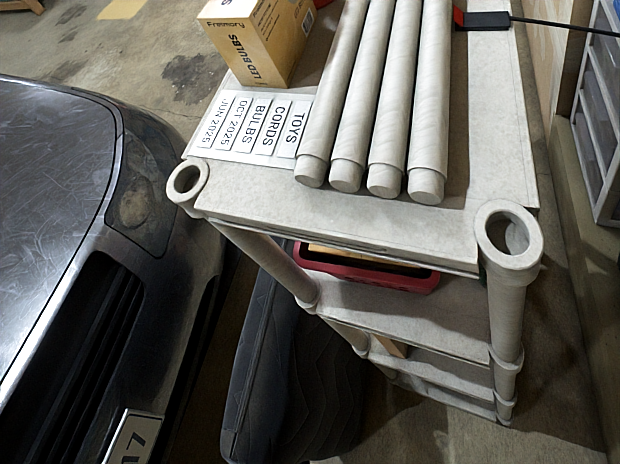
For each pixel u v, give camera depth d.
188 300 1.059
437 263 0.292
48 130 1.212
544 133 1.587
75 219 0.986
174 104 2.338
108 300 0.907
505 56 0.388
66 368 0.835
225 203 0.350
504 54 0.390
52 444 0.763
